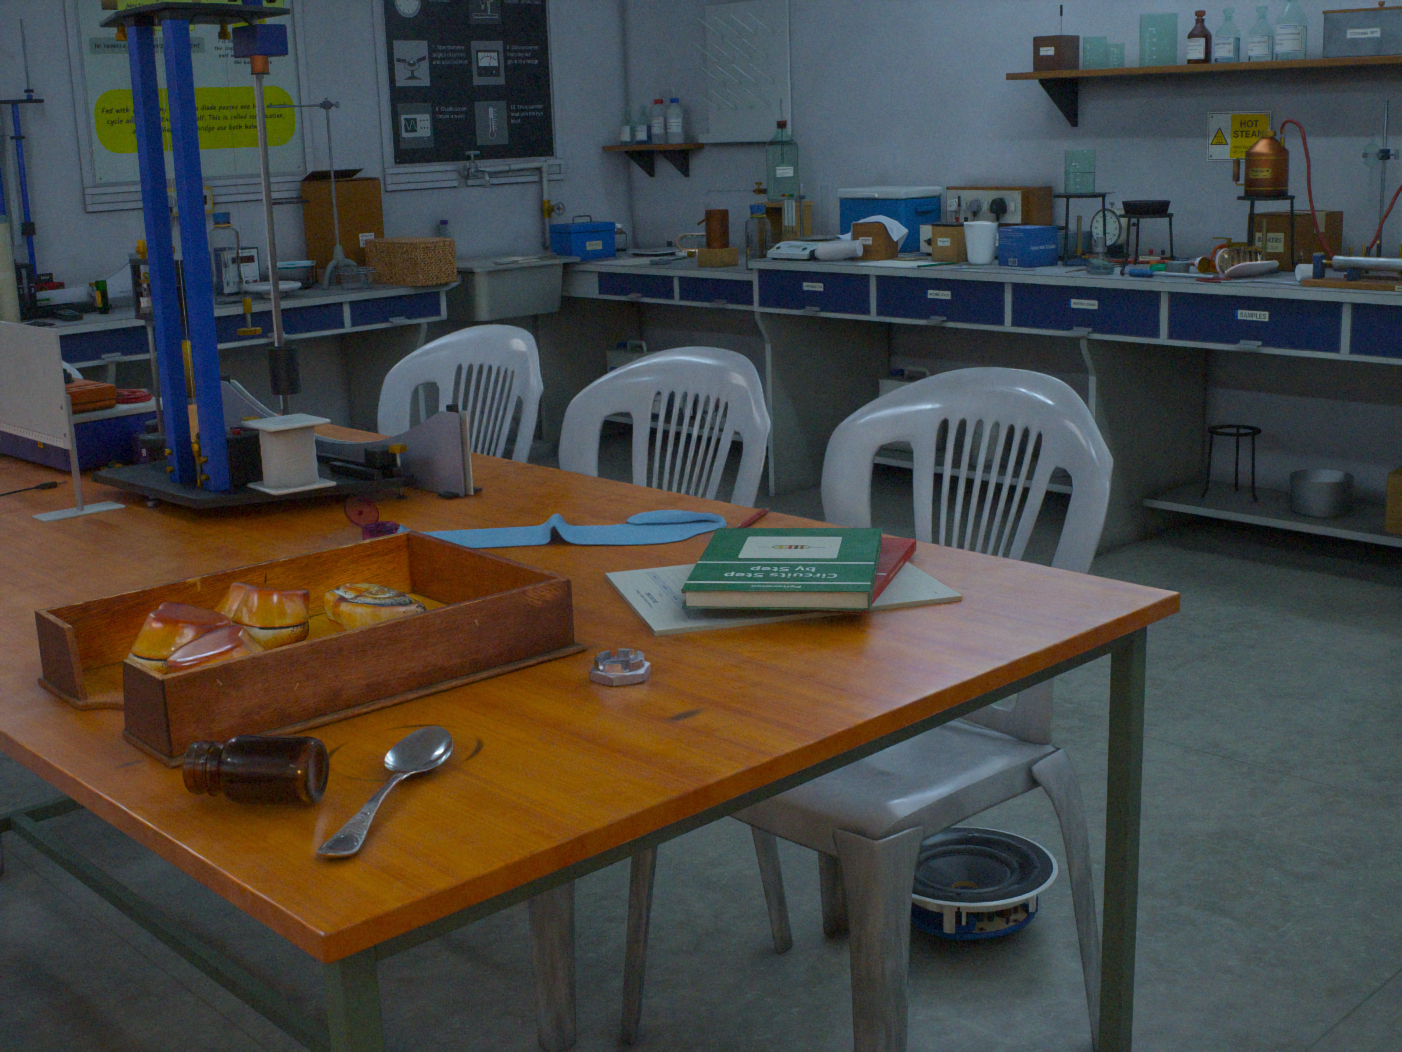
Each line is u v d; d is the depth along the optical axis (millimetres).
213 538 1905
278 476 1990
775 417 5423
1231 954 2399
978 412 2215
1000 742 2110
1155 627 3943
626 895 2664
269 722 1258
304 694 1274
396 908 977
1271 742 3199
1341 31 4213
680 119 6196
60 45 4971
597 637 1483
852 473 2300
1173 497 4733
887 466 5853
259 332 2188
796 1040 2221
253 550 1842
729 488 5615
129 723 1259
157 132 1984
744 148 6111
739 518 1910
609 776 1164
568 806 1114
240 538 1900
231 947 2529
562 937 2194
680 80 6289
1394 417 4500
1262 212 4446
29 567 1801
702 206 6330
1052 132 5132
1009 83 5213
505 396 2844
